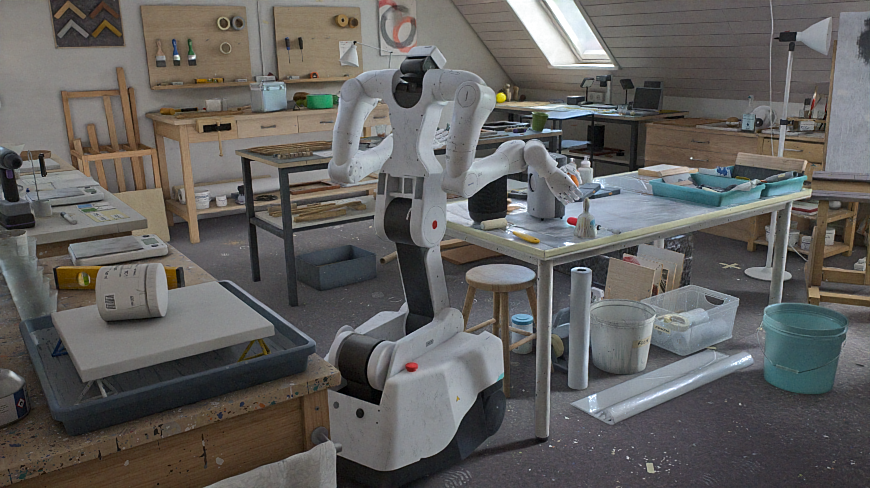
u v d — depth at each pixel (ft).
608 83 21.087
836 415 8.968
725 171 10.421
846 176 12.262
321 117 18.746
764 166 10.883
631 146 18.648
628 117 18.445
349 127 8.027
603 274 13.778
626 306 10.740
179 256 6.294
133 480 3.545
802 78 16.550
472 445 7.990
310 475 3.796
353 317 12.573
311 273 14.067
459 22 23.508
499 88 24.987
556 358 10.396
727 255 15.648
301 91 20.960
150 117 18.292
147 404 3.535
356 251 15.142
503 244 8.174
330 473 3.883
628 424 8.871
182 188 18.847
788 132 14.927
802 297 13.039
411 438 7.454
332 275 14.016
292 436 4.004
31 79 17.115
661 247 12.450
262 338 4.456
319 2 20.706
